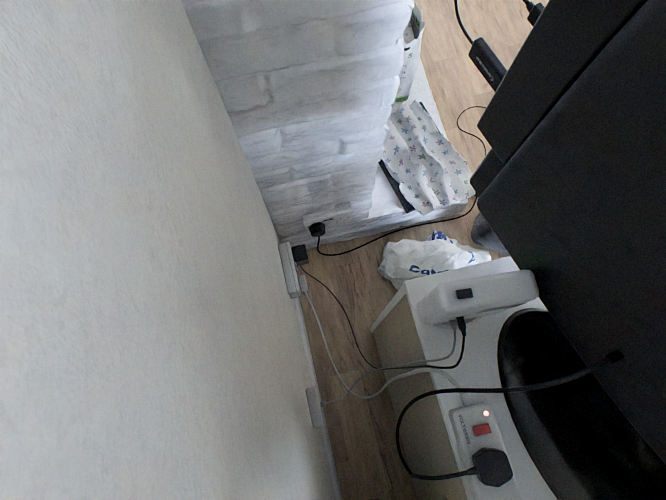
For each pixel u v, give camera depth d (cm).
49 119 15.1
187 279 26.3
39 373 11.5
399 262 129.2
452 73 173.0
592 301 50.5
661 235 38.2
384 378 141.9
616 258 43.9
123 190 19.8
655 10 31.6
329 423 138.5
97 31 21.8
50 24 17.3
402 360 95.7
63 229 14.1
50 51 16.6
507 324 70.8
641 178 37.2
